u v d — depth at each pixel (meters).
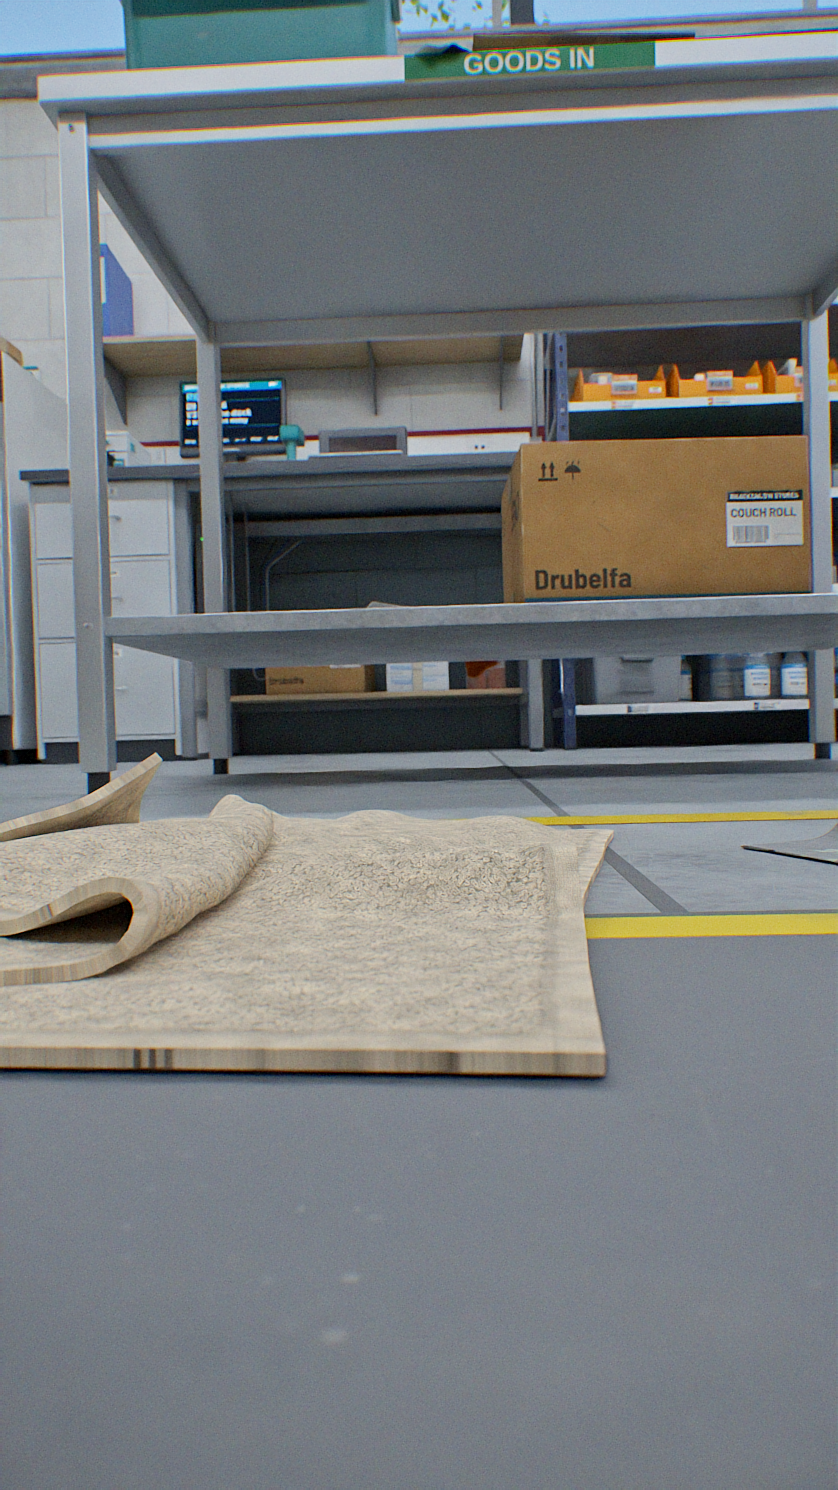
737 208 1.432
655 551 1.303
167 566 2.913
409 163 1.297
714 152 1.290
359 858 0.340
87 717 1.185
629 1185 0.133
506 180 1.343
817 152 1.297
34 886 0.302
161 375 3.531
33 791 1.351
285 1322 0.104
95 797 0.365
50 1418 0.090
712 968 0.250
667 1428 0.087
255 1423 0.089
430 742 3.522
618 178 1.345
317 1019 0.196
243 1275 0.113
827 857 0.467
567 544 1.302
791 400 2.976
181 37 1.272
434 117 1.163
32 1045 0.184
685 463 1.302
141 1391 0.094
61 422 3.348
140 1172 0.141
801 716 3.465
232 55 1.270
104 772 1.195
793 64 1.122
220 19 1.269
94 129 1.180
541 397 3.481
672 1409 0.089
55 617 2.930
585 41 1.340
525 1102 0.164
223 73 1.145
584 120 1.155
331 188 1.351
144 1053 0.181
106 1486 0.082
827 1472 0.081
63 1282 0.113
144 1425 0.089
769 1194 0.129
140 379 3.541
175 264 1.555
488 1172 0.138
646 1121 0.154
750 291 1.709
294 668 3.226
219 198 1.368
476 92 1.156
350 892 0.324
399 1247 0.119
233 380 3.335
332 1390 0.093
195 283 1.622
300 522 3.366
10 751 2.981
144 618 1.192
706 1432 0.086
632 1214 0.125
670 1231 0.121
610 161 1.305
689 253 1.565
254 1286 0.111
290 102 1.165
